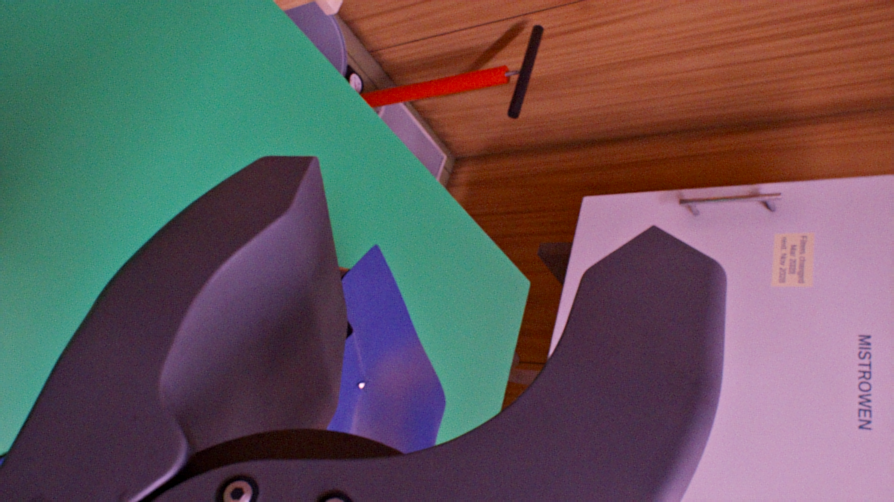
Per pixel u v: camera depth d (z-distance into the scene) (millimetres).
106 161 468
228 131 553
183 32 522
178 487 86
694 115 1839
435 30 1827
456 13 1753
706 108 1804
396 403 555
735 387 1052
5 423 411
